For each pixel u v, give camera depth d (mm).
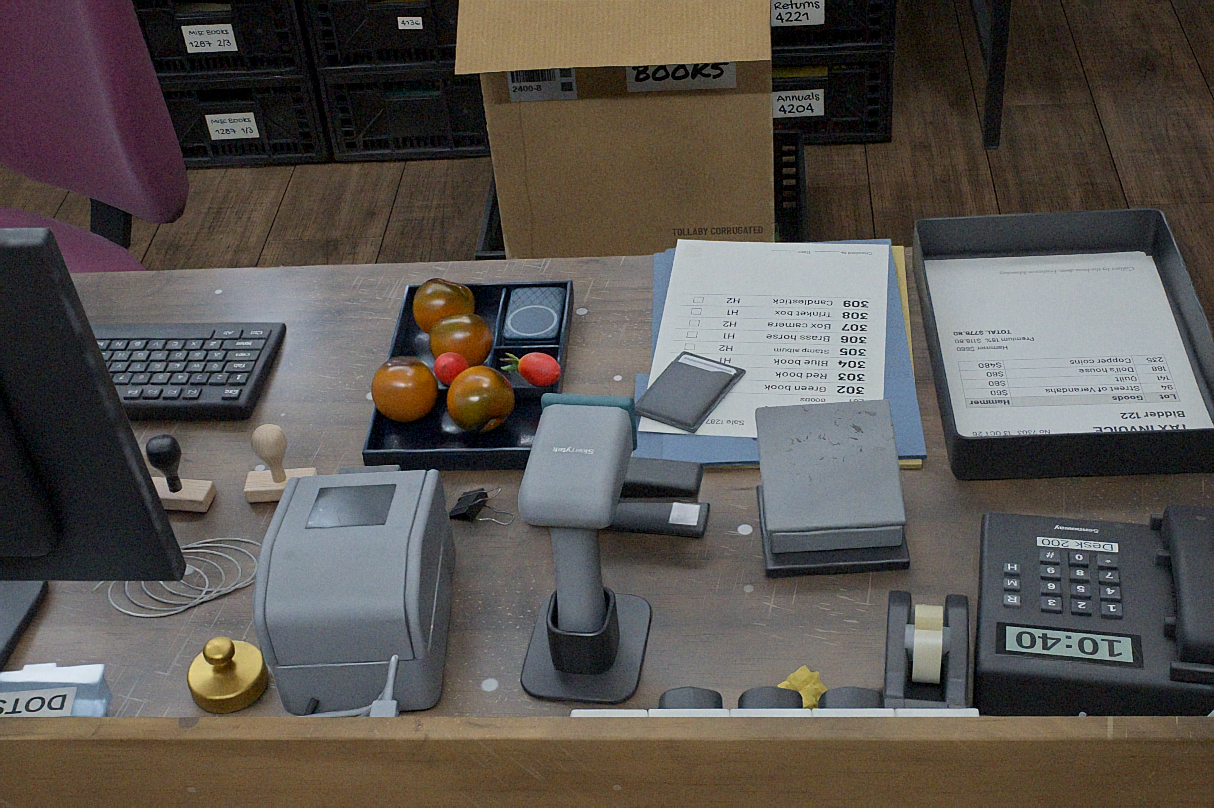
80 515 1162
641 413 1443
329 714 1183
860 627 1250
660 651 1248
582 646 1209
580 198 2538
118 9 1936
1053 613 1183
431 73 3152
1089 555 1246
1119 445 1328
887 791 1000
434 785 1028
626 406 1200
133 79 2000
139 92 2017
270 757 1021
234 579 1348
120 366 1552
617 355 1535
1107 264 1568
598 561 1196
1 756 1039
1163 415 1396
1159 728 958
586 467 1152
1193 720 960
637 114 2436
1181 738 951
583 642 1206
